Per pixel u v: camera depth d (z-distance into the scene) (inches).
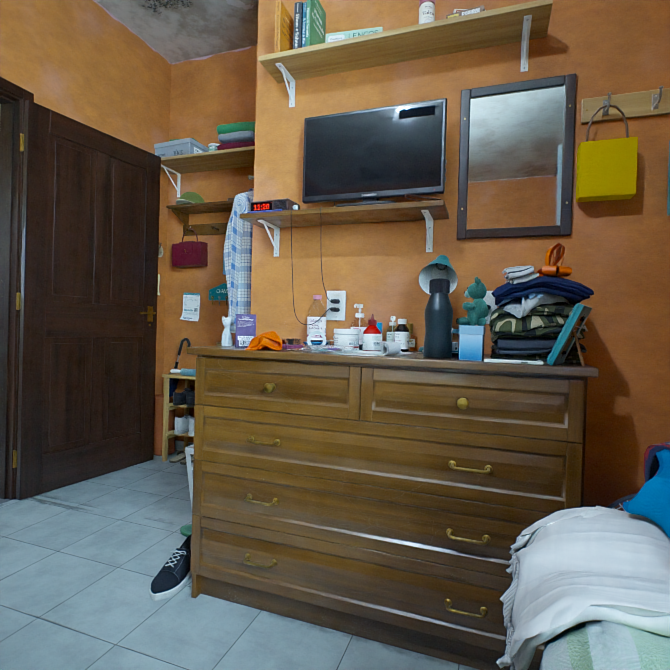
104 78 110.16
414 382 49.91
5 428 91.65
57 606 58.27
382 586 51.15
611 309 58.34
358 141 65.58
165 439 119.84
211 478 59.11
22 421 90.94
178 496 96.17
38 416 93.68
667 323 56.27
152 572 66.79
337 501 53.10
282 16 68.36
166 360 132.69
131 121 118.64
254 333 61.24
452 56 65.19
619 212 58.05
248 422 57.33
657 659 14.28
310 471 54.13
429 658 50.94
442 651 50.78
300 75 72.04
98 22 108.05
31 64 92.95
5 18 87.82
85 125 100.87
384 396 51.10
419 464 49.75
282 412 55.43
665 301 56.35
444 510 48.85
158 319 130.41
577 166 58.68
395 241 67.99
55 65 97.96
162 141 129.79
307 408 54.27
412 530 50.00
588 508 27.09
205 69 128.19
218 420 58.85
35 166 91.73
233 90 125.05
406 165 63.19
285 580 55.51
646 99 56.53
